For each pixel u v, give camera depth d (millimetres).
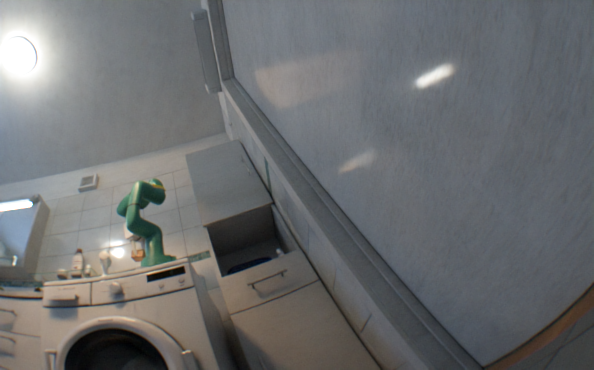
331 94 773
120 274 778
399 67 498
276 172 1166
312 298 854
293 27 908
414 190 507
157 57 2213
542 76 237
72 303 635
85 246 1459
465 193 377
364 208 712
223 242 1354
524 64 262
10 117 1902
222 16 1854
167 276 776
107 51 2063
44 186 2019
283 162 1140
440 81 409
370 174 659
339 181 831
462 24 347
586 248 116
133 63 2161
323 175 938
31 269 1173
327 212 865
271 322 783
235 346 897
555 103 220
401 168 540
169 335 580
